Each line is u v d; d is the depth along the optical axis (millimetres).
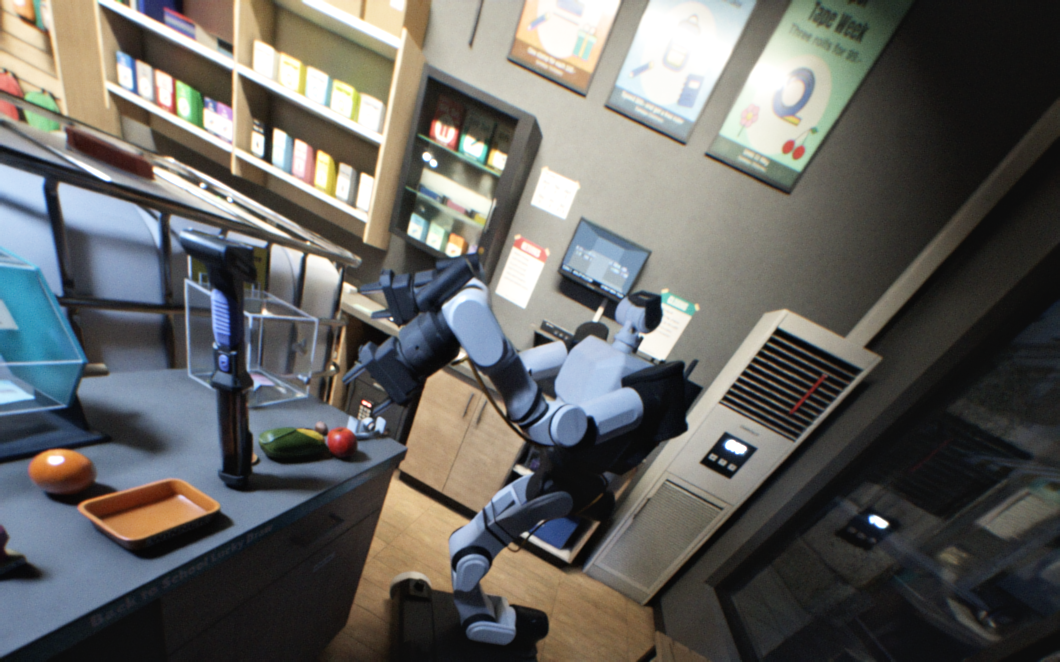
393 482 2708
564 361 1134
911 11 1500
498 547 1293
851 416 1888
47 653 403
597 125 1924
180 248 1002
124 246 895
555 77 1885
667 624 2471
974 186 1651
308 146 2211
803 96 1679
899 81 1589
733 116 1768
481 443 2391
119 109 2420
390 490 2612
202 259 453
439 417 2400
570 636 2179
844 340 1783
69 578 443
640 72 1795
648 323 888
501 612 1618
